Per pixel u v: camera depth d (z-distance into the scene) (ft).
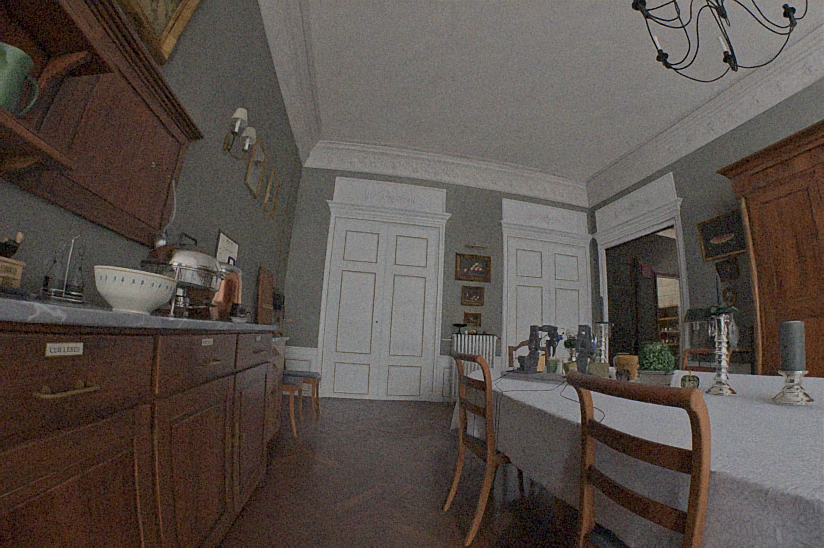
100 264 3.200
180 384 2.509
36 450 0.929
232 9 5.298
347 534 4.053
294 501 4.815
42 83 1.775
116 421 1.596
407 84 11.227
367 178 15.927
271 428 7.067
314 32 8.759
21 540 0.695
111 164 3.134
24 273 2.036
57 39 1.676
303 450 7.294
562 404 3.282
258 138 8.373
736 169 7.475
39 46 1.657
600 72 9.439
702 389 3.584
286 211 13.150
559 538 3.933
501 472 6.650
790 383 2.189
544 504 5.057
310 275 14.639
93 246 3.046
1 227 1.727
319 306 14.482
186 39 4.122
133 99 3.271
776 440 1.410
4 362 0.824
